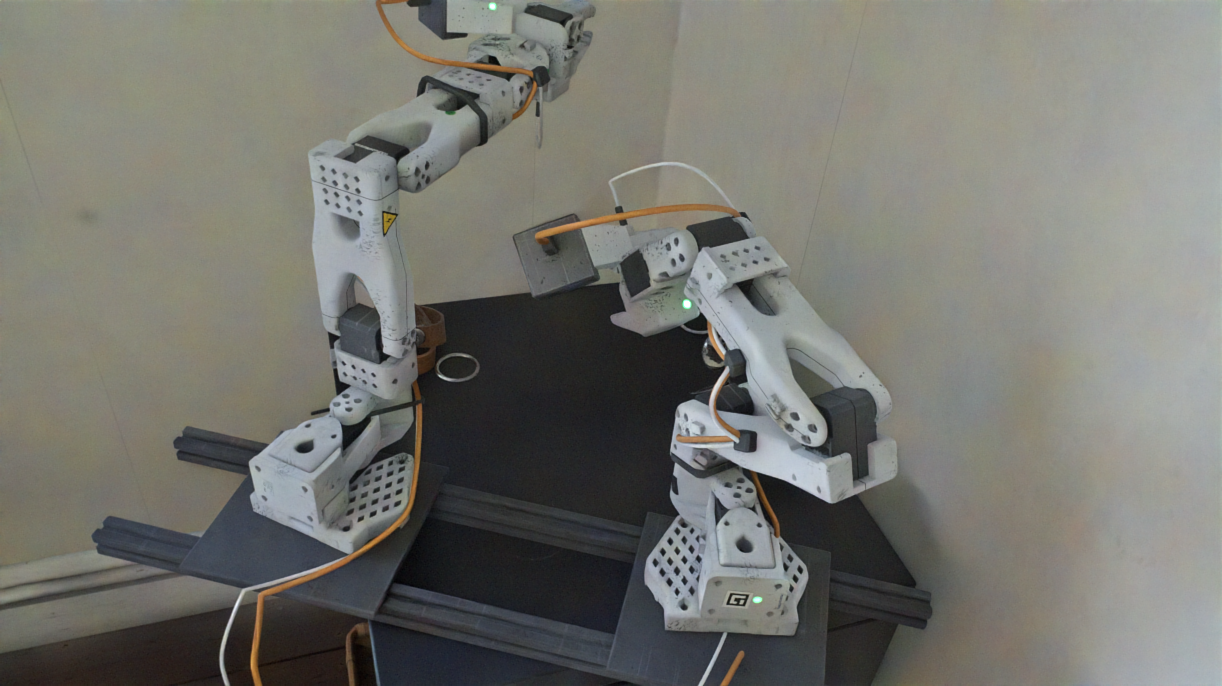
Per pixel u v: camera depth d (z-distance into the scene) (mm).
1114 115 558
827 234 887
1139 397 568
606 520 689
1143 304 556
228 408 1289
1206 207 509
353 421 641
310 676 1427
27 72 953
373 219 563
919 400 782
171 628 1468
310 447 622
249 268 1168
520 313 910
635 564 652
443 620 610
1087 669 639
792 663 602
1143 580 583
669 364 870
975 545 737
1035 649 687
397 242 586
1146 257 550
